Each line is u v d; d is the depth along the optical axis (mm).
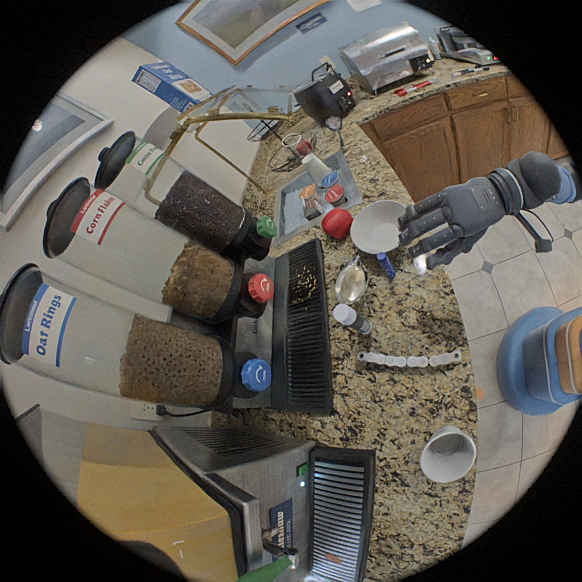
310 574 227
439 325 304
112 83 331
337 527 199
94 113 288
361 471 243
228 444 297
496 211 150
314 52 690
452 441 201
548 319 426
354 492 227
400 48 393
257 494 199
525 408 393
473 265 932
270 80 886
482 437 558
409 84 577
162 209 289
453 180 936
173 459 192
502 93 304
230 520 98
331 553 163
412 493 196
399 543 138
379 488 237
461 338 267
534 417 380
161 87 307
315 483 279
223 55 652
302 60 749
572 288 383
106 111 345
